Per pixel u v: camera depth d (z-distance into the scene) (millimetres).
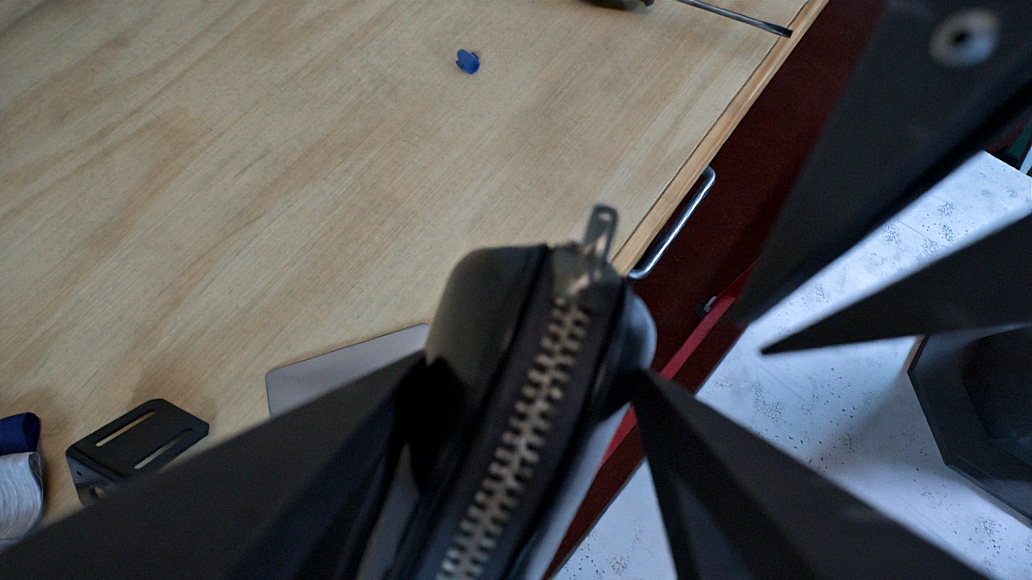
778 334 462
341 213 357
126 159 380
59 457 303
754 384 447
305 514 51
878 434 429
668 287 1281
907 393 440
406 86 396
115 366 323
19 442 296
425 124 383
